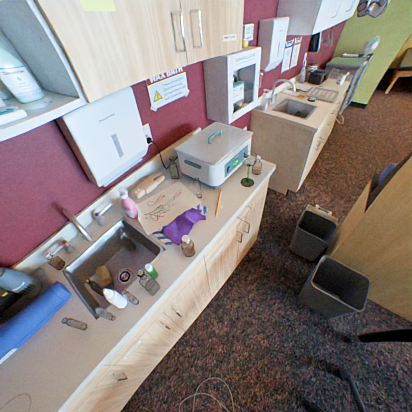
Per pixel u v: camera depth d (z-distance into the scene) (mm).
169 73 928
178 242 836
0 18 429
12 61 423
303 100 1906
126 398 994
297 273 1613
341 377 1075
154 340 913
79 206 879
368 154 2636
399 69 3848
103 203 962
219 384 1141
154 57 515
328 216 1686
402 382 1088
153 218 927
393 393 1062
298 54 2099
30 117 385
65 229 838
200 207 951
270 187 2277
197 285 1034
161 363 1245
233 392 1106
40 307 612
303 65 2139
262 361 1211
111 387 760
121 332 613
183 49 541
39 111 408
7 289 621
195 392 1120
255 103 1431
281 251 1765
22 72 438
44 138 635
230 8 639
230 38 708
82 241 874
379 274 1178
